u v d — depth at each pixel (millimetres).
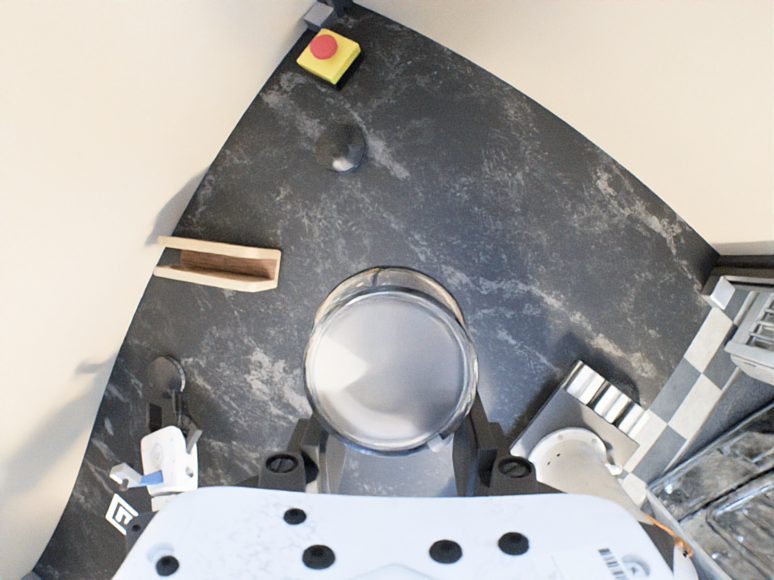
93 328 588
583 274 601
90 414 703
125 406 714
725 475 1118
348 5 594
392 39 601
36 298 426
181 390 683
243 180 647
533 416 628
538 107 586
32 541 727
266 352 667
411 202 621
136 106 414
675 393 1314
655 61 321
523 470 107
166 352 690
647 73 345
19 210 341
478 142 602
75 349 563
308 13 576
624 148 527
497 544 64
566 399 574
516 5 383
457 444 144
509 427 633
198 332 679
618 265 593
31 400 506
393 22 598
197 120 544
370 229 631
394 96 610
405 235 626
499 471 110
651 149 474
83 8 285
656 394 601
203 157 619
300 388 665
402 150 616
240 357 673
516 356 623
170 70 425
